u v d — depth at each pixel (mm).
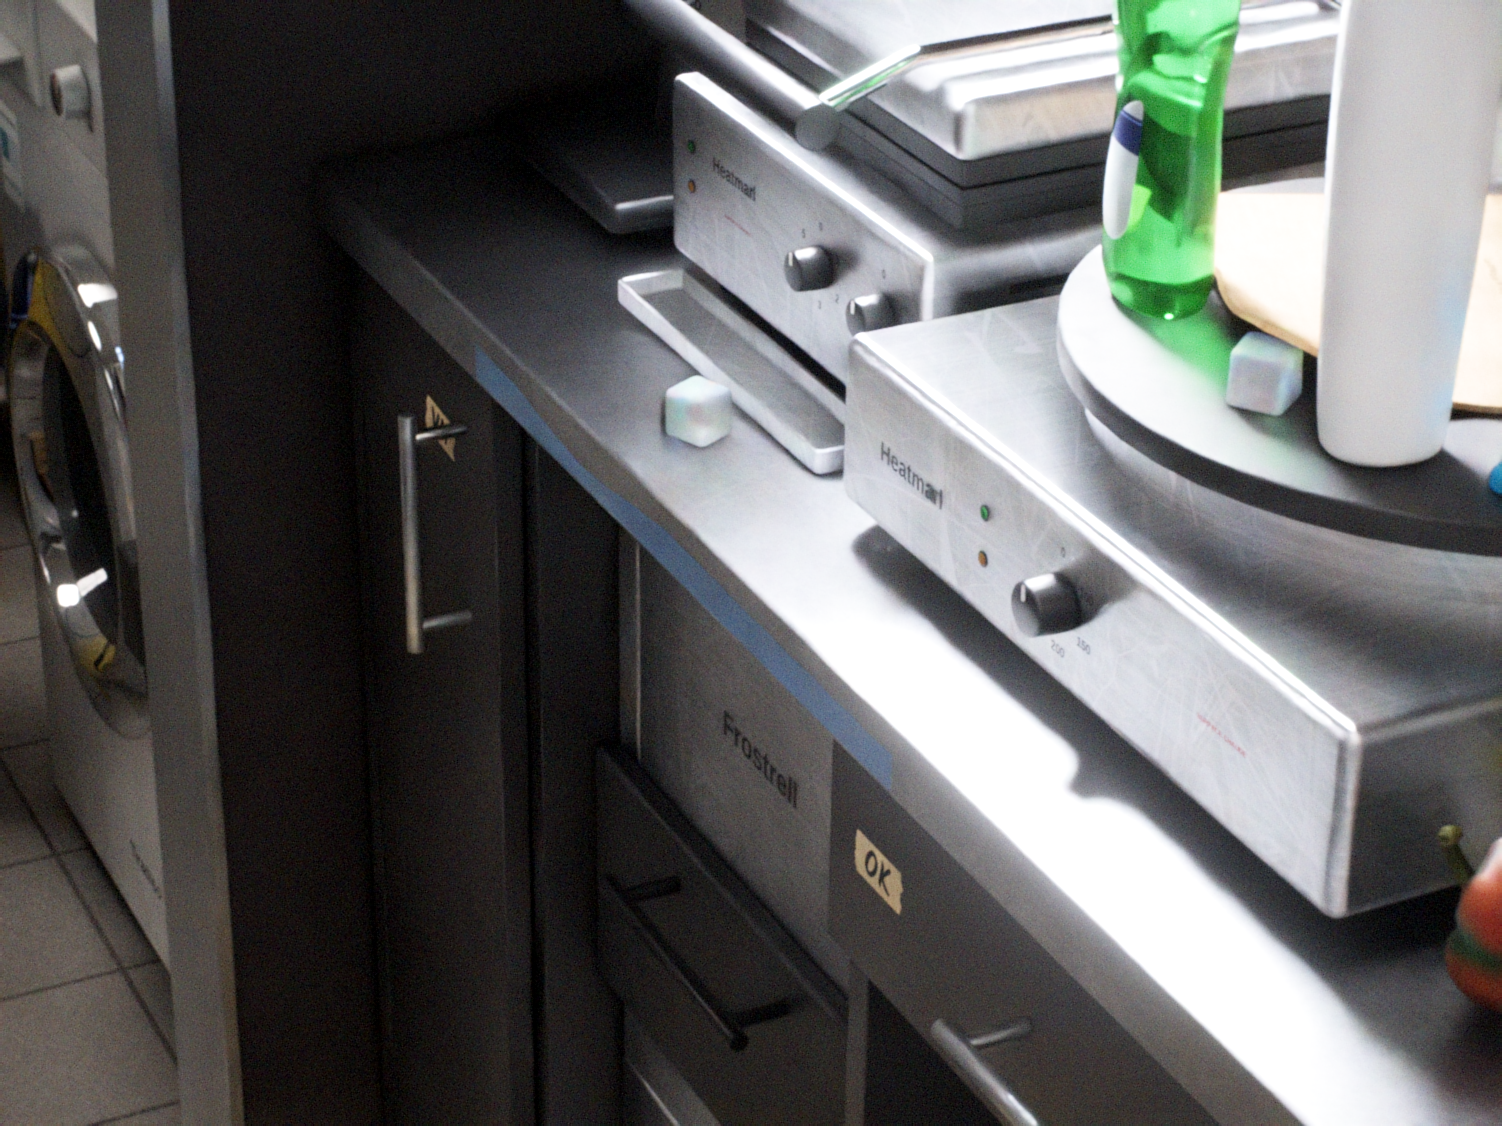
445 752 2241
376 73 2202
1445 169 1407
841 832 1702
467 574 2132
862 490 1719
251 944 2446
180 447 2251
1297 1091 1333
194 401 2239
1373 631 1440
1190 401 1532
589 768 2158
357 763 2421
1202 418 1516
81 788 3090
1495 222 1711
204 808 2383
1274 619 1449
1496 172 1992
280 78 2173
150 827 2878
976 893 1579
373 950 2497
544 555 2074
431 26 2205
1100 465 1576
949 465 1629
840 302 1837
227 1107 2497
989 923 1573
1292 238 1690
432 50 2212
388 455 2225
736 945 1994
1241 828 1454
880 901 1676
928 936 1635
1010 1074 1585
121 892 3026
